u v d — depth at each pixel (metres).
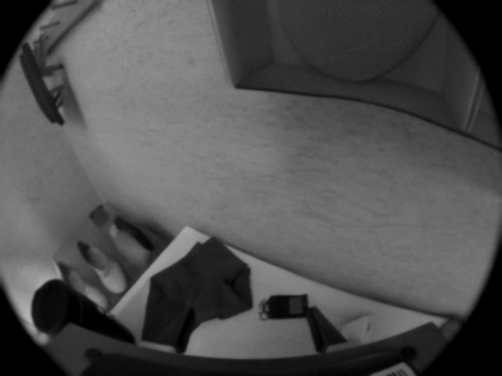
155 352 0.053
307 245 0.306
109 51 0.271
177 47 0.212
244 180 0.291
